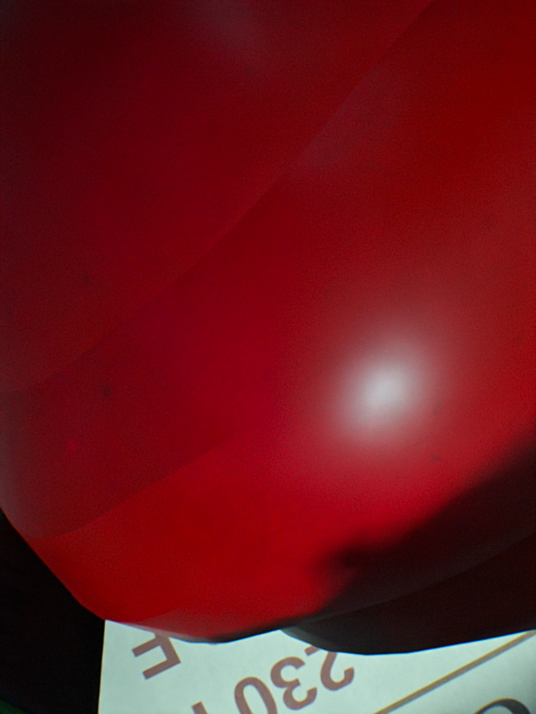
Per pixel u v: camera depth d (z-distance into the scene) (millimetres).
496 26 95
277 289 99
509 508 103
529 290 95
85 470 118
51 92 111
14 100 115
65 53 110
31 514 125
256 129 100
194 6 102
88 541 120
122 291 110
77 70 109
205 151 102
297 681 363
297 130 98
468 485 100
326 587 114
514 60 94
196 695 360
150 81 103
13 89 115
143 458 111
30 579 144
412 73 96
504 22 95
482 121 94
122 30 106
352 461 100
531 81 94
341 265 96
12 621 140
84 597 129
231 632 126
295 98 98
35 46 113
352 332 96
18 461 127
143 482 111
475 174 94
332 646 150
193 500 109
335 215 97
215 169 101
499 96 94
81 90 108
